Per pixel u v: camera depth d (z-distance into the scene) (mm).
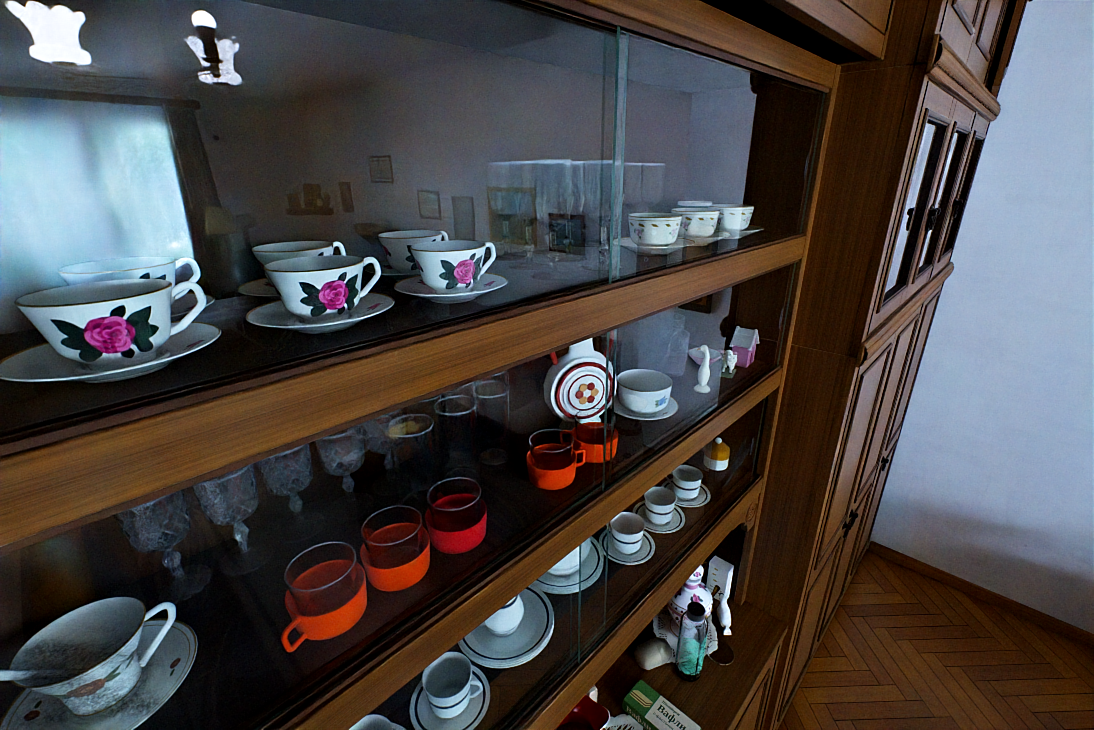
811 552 1261
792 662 1495
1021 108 1721
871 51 836
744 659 1272
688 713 1147
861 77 924
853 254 1013
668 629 1356
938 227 1510
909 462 2273
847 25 728
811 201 1013
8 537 253
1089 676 1876
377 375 385
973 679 1869
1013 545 2085
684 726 1086
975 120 1464
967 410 2067
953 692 1823
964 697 1805
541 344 515
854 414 1178
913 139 923
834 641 2024
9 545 258
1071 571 1976
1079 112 1633
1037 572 2053
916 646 1999
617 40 503
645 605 902
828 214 1025
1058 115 1667
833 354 1093
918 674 1889
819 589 1553
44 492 259
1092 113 1614
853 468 1432
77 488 269
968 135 1411
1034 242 1790
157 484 295
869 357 1088
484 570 566
